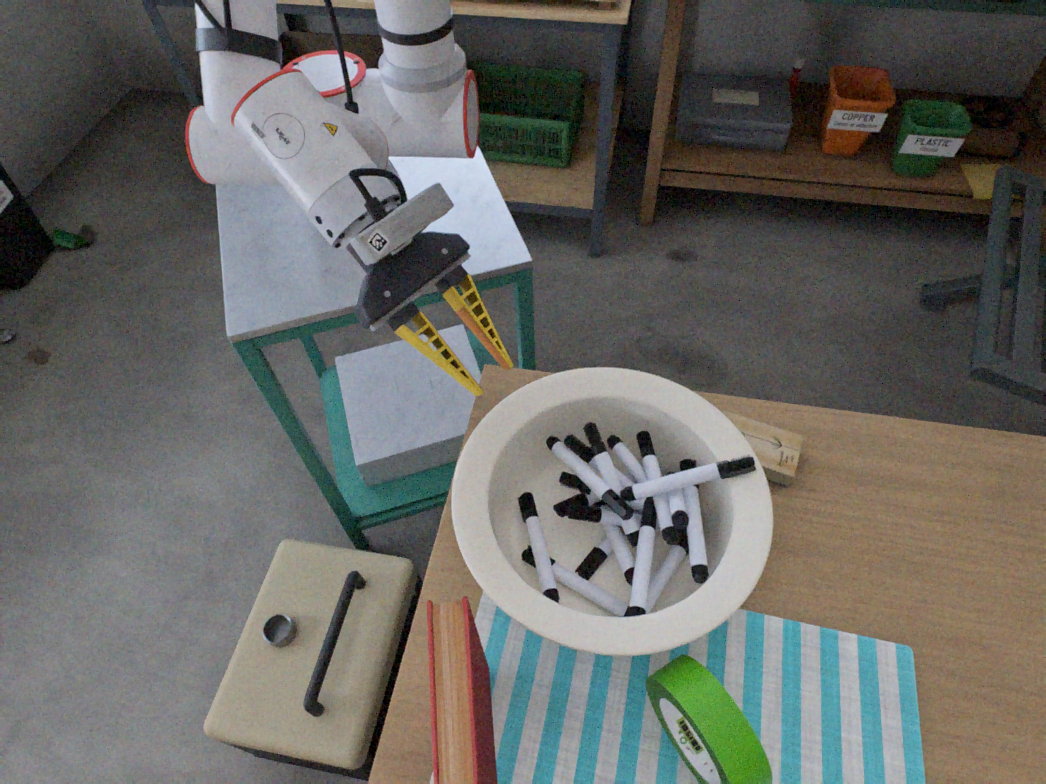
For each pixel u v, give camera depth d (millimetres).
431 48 831
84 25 2622
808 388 1870
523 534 719
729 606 563
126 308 2122
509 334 2016
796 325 2007
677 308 2060
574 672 645
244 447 1805
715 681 534
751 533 607
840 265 2151
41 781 1350
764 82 2174
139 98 2851
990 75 2228
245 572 1597
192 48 2687
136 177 2525
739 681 637
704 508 708
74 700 1438
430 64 846
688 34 2298
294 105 574
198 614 1541
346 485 1481
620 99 2393
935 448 785
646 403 707
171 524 1676
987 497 746
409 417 1462
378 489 1473
